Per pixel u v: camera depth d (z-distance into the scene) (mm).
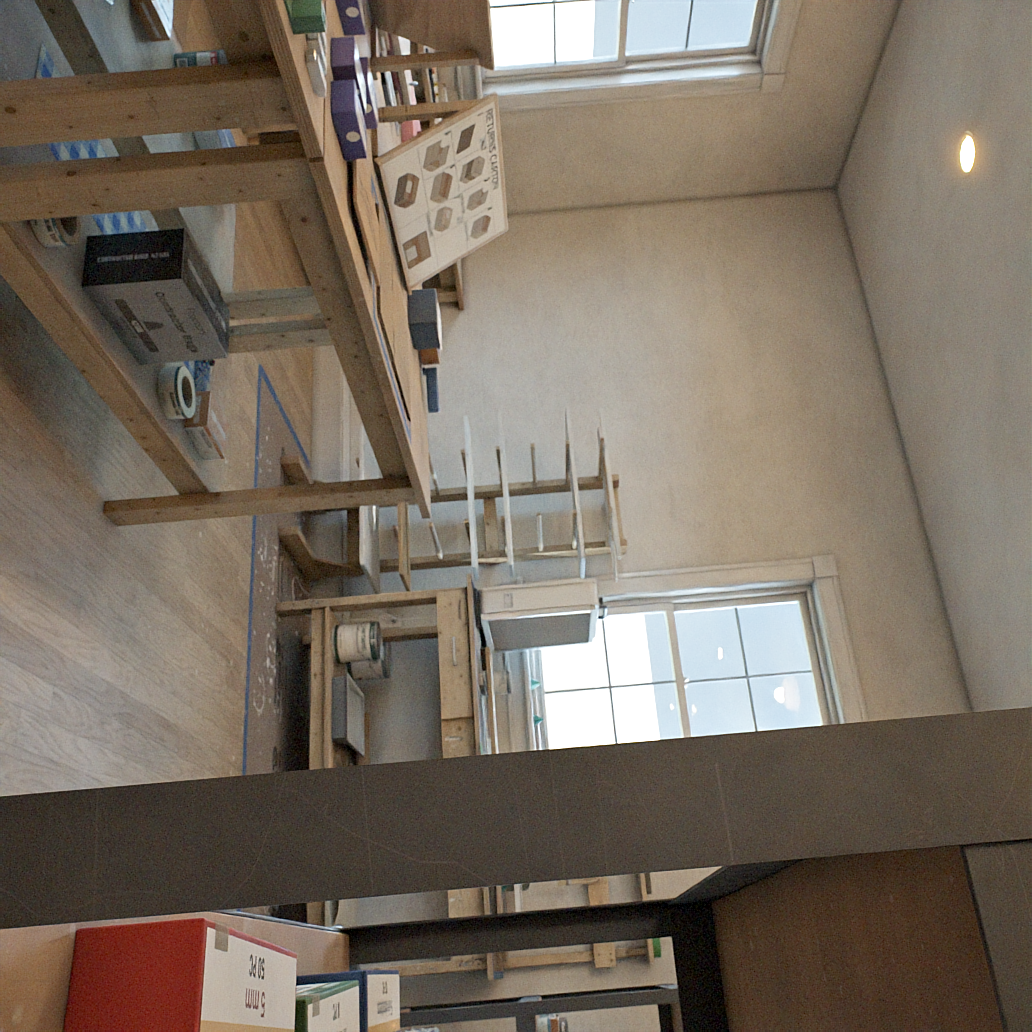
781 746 293
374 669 4641
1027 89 3808
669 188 5964
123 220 2250
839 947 585
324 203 1643
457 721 4160
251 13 1405
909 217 5015
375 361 2069
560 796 289
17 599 2209
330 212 1663
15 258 1818
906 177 5011
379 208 2144
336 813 288
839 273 5817
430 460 4792
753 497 5247
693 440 5394
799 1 4837
